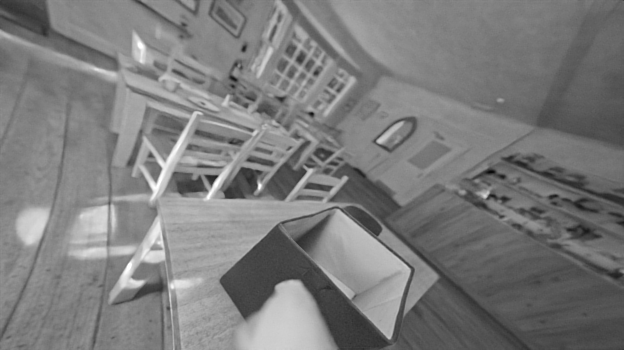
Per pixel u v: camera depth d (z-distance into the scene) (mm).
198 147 1470
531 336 2427
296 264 361
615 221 3279
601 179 3382
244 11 3655
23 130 1478
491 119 4208
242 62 4158
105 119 1994
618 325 2148
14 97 1703
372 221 943
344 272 615
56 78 2174
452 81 3806
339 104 6050
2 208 1059
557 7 1876
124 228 1202
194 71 2631
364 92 6104
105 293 949
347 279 613
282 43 4559
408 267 518
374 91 5975
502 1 2041
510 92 3185
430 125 4896
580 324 2253
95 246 1071
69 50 2852
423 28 2926
